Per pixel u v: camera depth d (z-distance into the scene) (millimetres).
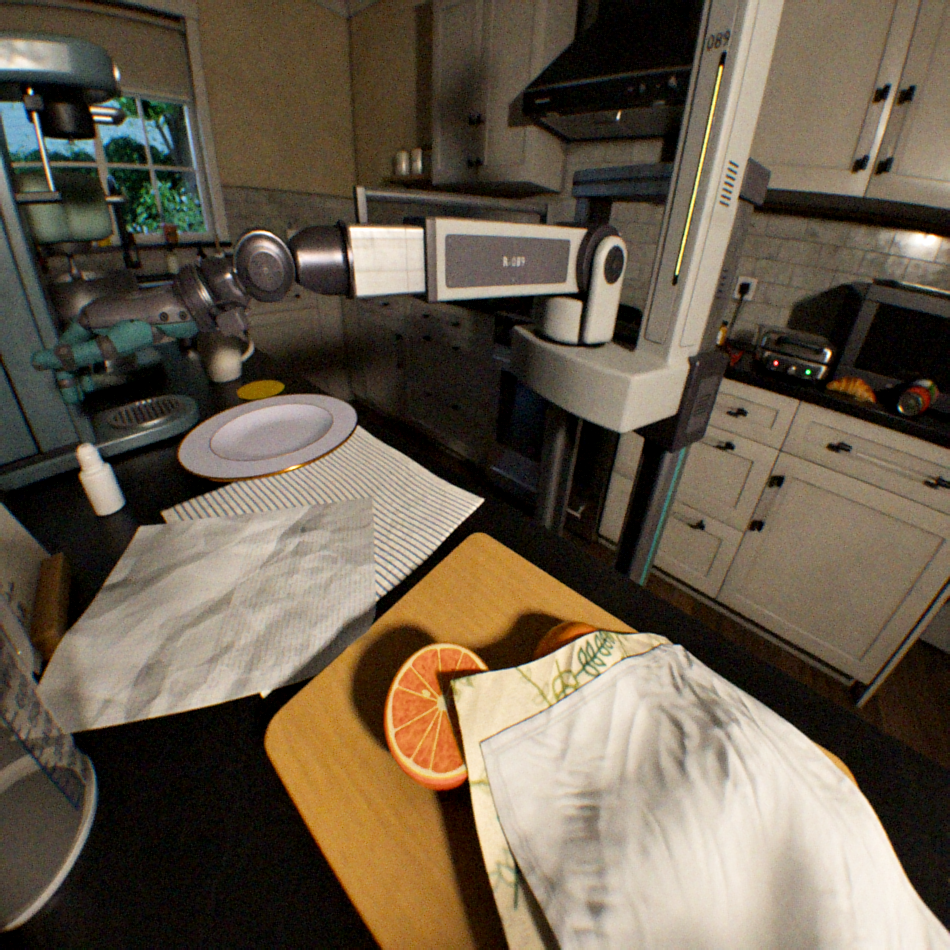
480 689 212
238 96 2231
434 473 520
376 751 217
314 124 2668
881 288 1013
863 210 1193
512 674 229
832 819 191
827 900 161
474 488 498
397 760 184
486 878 174
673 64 1147
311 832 183
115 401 633
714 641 326
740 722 210
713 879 159
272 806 205
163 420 529
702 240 550
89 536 360
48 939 137
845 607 1184
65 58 326
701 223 537
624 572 944
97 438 471
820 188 1093
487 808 176
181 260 2265
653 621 340
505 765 189
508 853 164
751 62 460
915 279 1197
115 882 164
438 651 236
